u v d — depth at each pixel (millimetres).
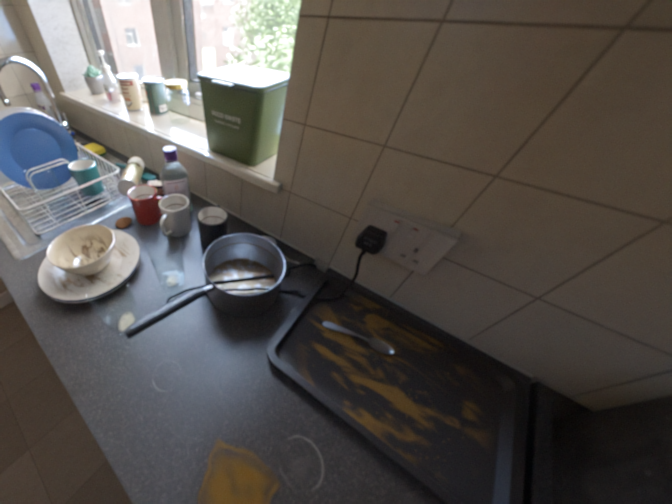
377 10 336
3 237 719
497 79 299
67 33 1071
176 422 408
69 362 477
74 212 813
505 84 297
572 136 285
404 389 436
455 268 442
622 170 275
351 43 373
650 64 234
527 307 402
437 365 463
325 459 374
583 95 266
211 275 612
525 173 325
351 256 578
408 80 352
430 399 425
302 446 385
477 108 322
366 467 368
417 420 404
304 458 375
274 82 528
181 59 829
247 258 646
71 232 618
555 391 435
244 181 683
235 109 575
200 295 469
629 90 248
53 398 1252
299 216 619
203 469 368
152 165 982
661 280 297
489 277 415
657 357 334
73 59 1128
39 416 1199
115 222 753
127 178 722
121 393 439
